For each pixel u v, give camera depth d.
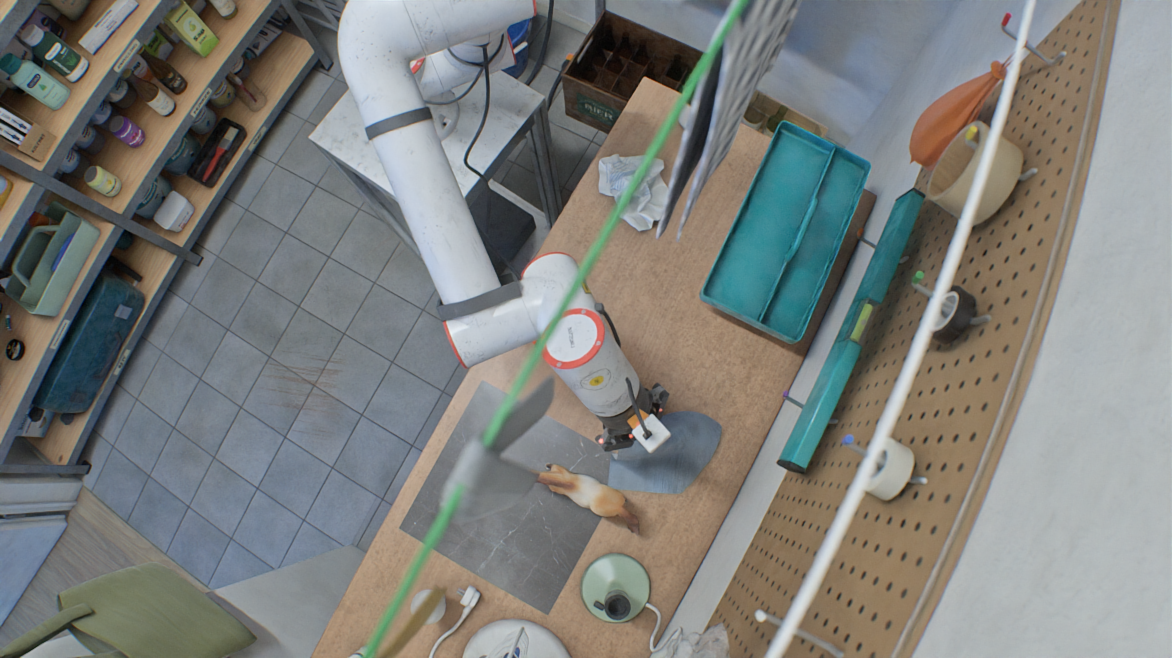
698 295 1.204
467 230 0.753
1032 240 0.469
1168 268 0.312
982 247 0.567
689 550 1.120
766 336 1.189
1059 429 0.361
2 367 1.598
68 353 1.712
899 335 0.686
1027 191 0.515
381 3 0.634
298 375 2.054
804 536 0.657
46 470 1.781
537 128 1.311
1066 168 0.455
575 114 2.167
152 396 2.042
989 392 0.434
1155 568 0.232
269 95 2.102
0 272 1.560
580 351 0.712
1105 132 0.446
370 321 2.082
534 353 0.242
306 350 2.066
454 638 1.095
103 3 1.435
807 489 0.728
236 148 2.048
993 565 0.360
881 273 0.751
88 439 2.014
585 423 1.163
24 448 1.914
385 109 0.685
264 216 2.155
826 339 1.101
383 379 2.047
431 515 1.134
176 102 1.743
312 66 2.163
